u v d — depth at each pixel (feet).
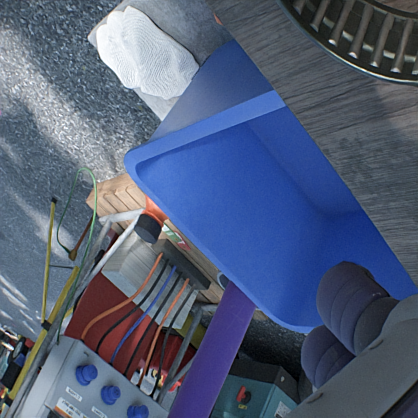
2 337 43.547
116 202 7.642
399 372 0.205
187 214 2.247
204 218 2.288
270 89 1.379
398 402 0.196
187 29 2.276
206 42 2.278
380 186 0.570
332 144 0.564
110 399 6.782
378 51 0.377
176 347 10.662
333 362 0.458
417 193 0.544
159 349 11.100
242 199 2.390
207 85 1.979
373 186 0.577
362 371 0.214
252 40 0.514
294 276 2.520
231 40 2.152
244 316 2.697
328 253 2.485
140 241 7.923
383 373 0.207
